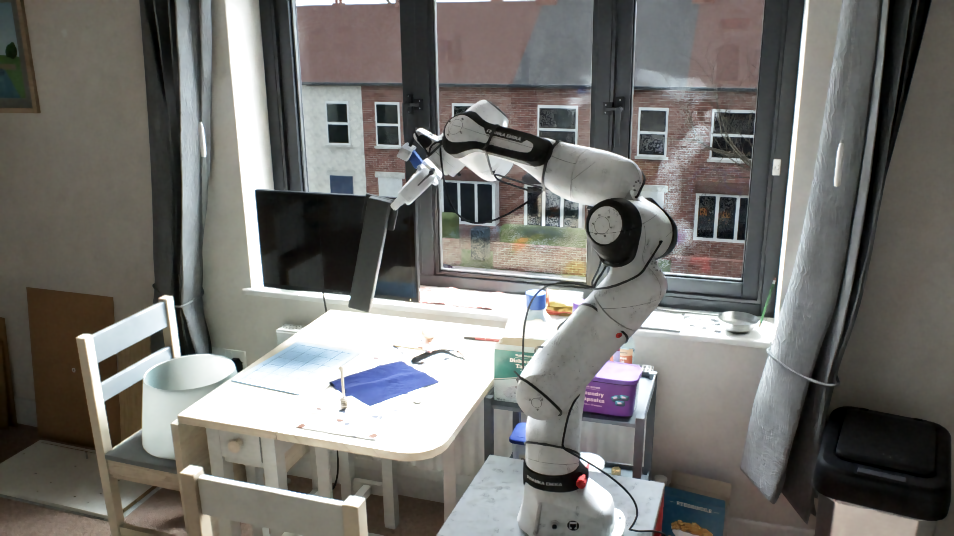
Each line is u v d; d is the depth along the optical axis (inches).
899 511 75.05
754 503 101.39
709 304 104.00
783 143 95.67
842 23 79.87
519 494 70.77
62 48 114.68
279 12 111.88
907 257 87.59
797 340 88.57
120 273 123.09
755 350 95.83
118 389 96.43
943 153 83.59
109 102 114.75
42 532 109.00
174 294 114.18
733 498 102.09
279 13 111.93
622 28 98.36
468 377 86.14
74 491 117.40
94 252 123.56
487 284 113.01
